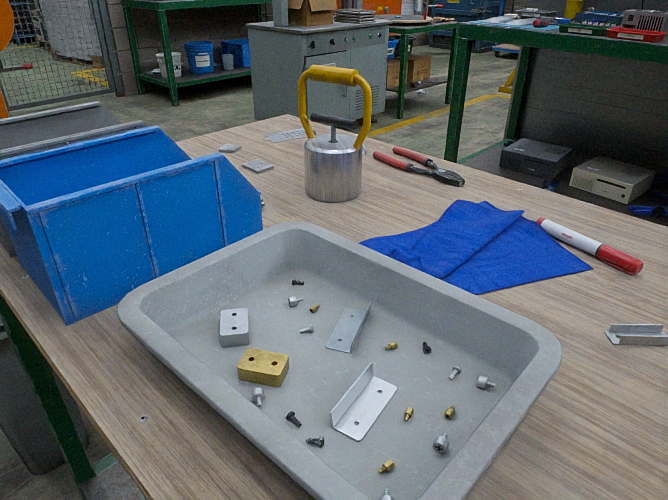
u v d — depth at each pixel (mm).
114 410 378
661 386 402
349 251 495
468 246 579
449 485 271
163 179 481
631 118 2457
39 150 553
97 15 4304
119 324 469
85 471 1014
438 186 762
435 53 7053
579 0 2370
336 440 352
